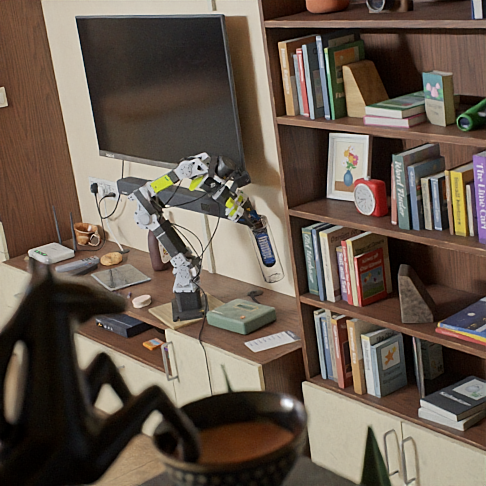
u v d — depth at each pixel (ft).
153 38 12.527
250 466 3.108
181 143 12.706
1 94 14.904
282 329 11.463
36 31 15.115
